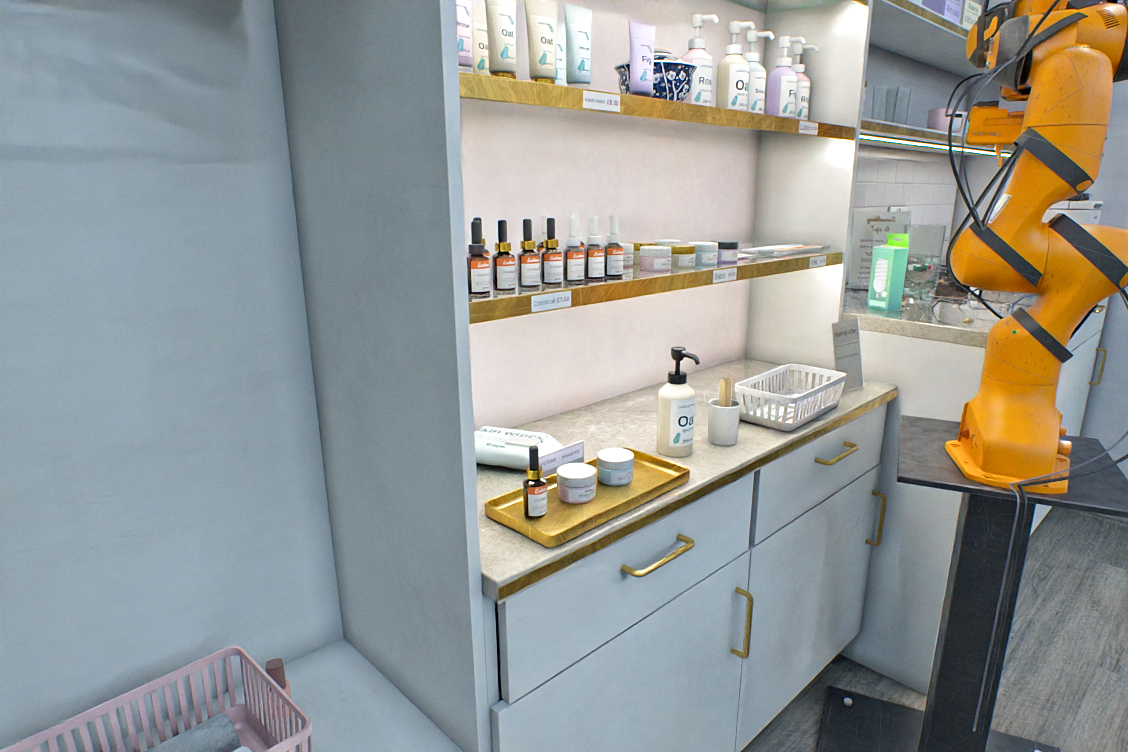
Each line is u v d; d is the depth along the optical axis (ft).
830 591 5.151
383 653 3.368
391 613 3.205
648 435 4.143
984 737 4.165
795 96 4.845
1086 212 6.961
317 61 2.683
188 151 2.741
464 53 2.838
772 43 5.292
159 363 2.819
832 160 5.146
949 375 4.914
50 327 2.537
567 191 4.199
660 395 3.767
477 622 2.709
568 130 4.108
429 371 2.538
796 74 4.804
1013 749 4.925
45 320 2.522
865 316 5.266
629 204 4.611
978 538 3.890
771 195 5.556
